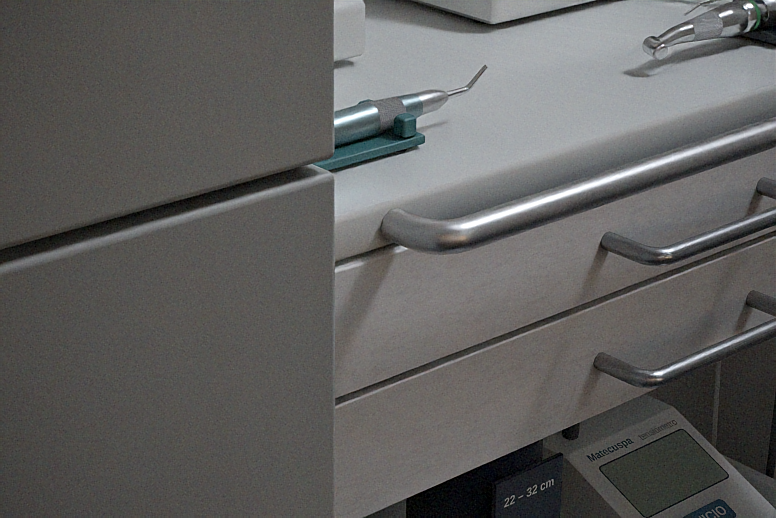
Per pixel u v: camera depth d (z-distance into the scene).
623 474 1.265
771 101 1.005
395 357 0.859
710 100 0.977
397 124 0.889
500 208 0.833
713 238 0.937
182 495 0.584
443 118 0.944
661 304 0.989
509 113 0.952
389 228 0.826
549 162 0.895
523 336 0.918
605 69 1.028
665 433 1.310
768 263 1.047
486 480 1.152
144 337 0.554
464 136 0.917
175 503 0.583
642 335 0.986
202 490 0.589
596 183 0.869
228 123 0.551
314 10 0.561
